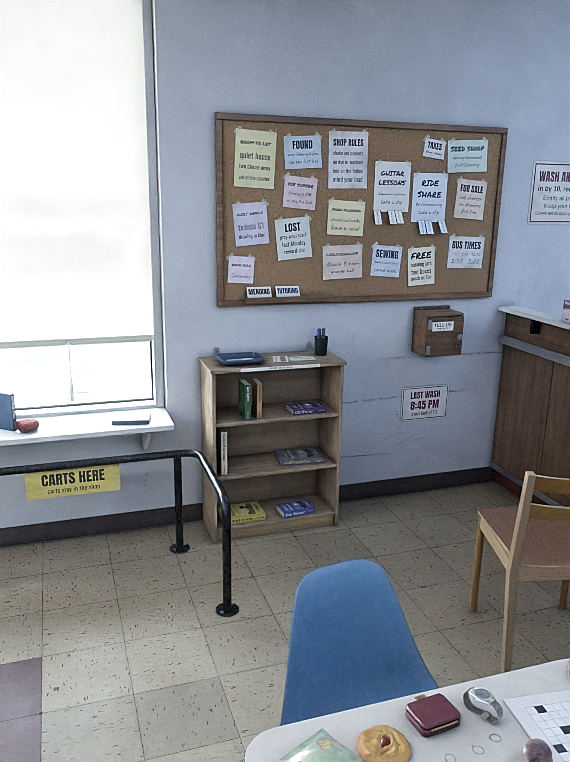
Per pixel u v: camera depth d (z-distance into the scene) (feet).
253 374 11.691
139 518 11.730
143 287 10.930
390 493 13.258
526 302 13.137
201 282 11.034
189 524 11.956
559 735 4.205
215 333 11.328
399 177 11.594
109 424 10.711
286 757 3.918
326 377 11.859
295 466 11.532
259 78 10.507
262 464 11.591
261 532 11.617
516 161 12.285
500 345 13.201
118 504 11.558
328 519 11.979
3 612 9.402
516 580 8.007
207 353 11.373
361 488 13.015
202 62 10.189
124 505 11.597
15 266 10.250
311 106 10.869
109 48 9.901
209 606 9.621
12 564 10.595
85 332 10.823
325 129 10.989
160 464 11.613
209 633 9.037
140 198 10.568
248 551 11.100
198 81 10.239
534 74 11.958
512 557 7.908
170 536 11.533
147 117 10.371
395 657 5.799
